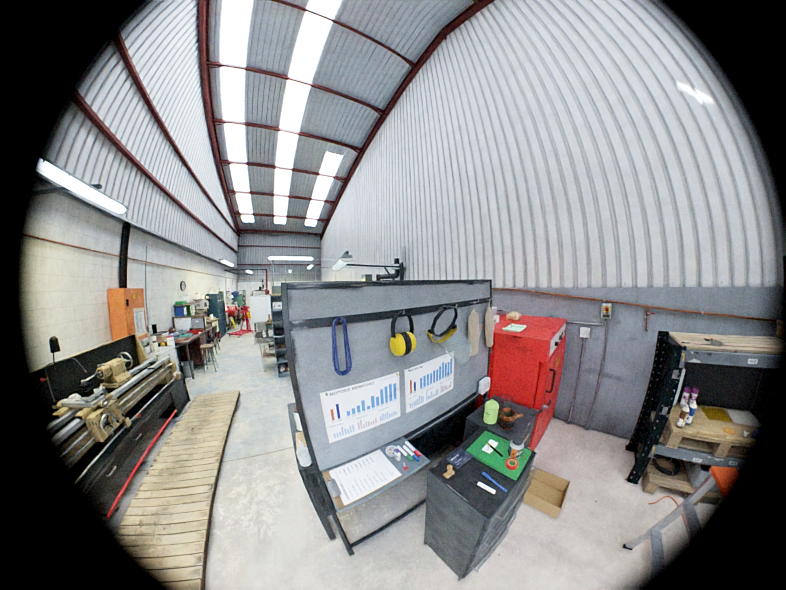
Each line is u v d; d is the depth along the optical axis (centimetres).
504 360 154.5
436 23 258.8
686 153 61.5
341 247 914.1
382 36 287.8
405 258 456.5
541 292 214.5
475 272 311.5
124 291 135.7
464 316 128.5
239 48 207.3
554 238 201.6
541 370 129.4
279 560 47.6
